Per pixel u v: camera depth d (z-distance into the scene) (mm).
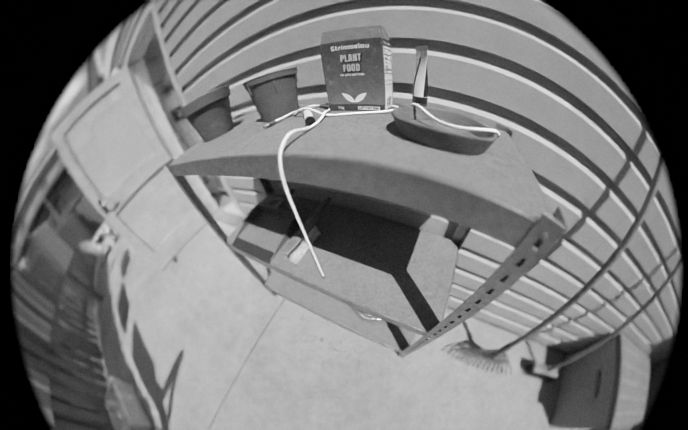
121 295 1405
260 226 750
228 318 1149
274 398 871
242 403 851
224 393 879
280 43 259
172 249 1505
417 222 671
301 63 319
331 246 656
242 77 394
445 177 149
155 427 654
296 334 1064
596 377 293
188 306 1226
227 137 341
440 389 816
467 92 246
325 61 217
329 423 787
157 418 705
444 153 176
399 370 905
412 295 534
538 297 580
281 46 269
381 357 953
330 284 580
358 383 893
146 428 616
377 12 141
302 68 334
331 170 199
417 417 756
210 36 196
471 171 155
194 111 270
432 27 139
